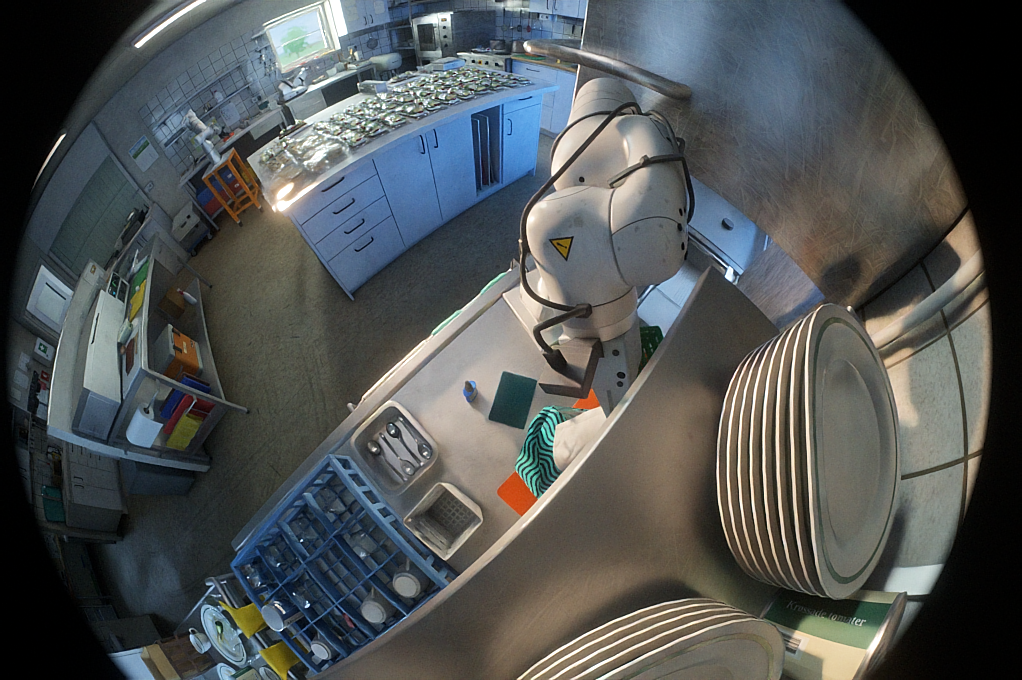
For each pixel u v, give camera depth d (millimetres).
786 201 241
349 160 1002
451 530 549
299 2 1007
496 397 656
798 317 342
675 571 112
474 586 114
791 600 72
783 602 76
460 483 593
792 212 243
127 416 714
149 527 950
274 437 1413
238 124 1828
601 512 128
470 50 2161
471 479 597
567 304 215
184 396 1096
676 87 227
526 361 705
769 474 84
